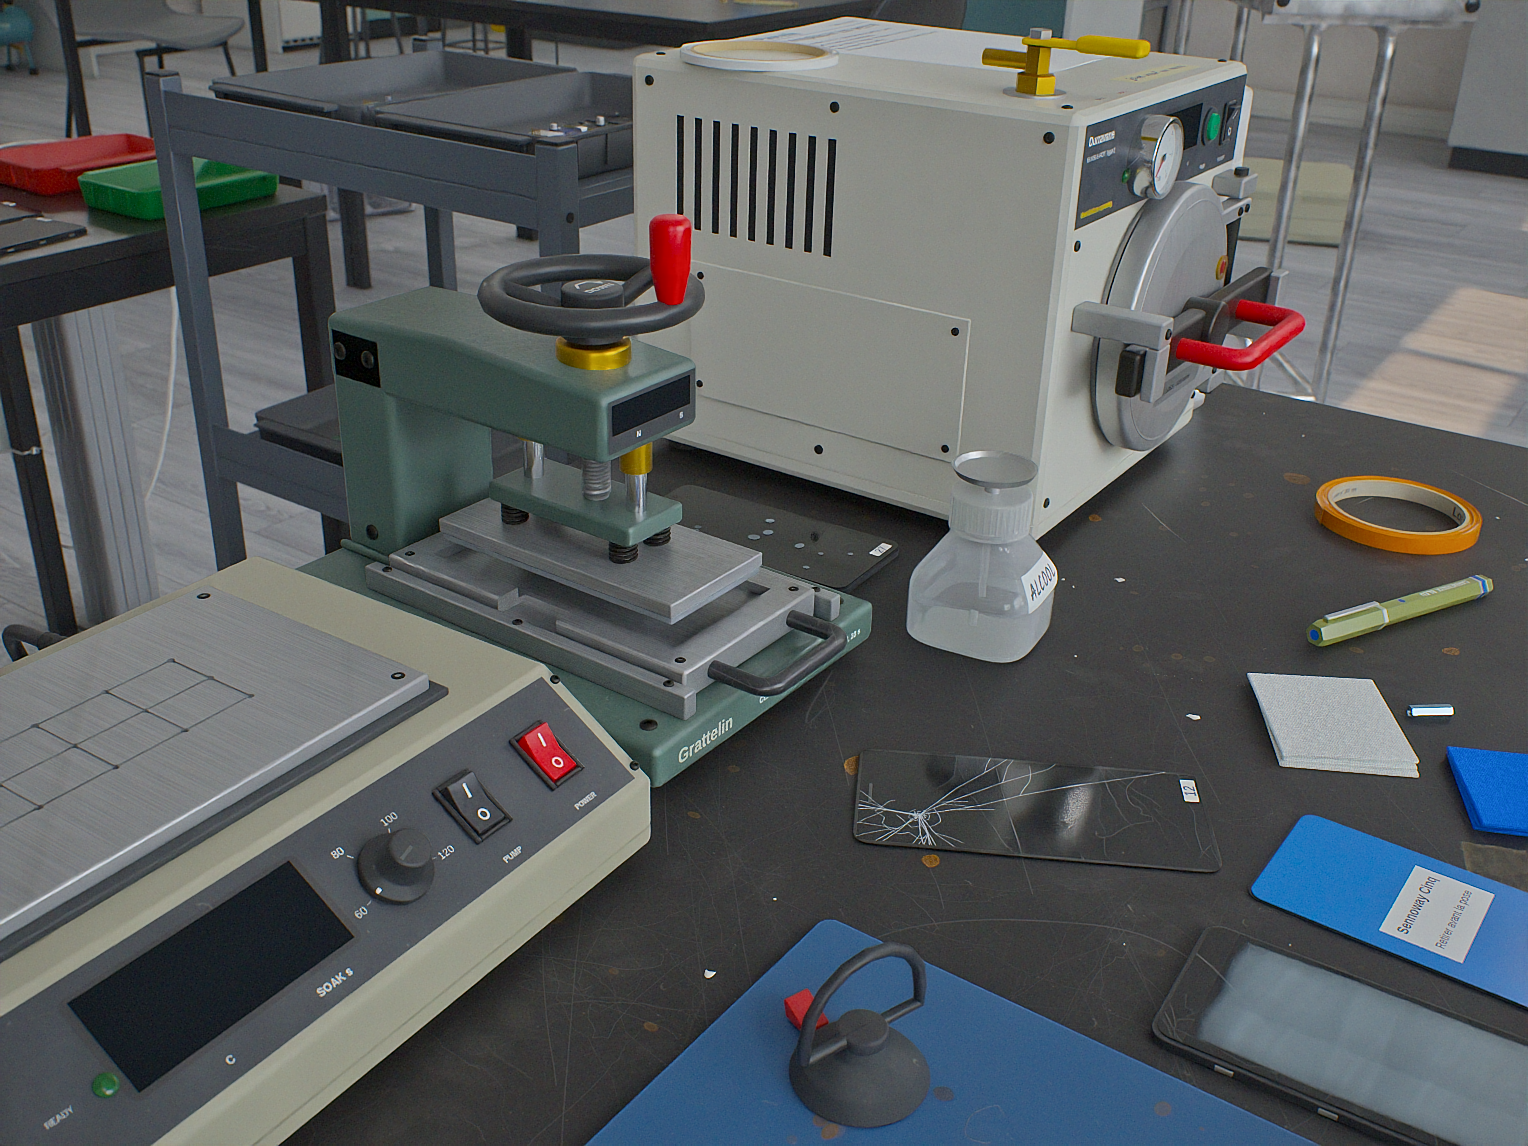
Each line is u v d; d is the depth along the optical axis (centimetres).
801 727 69.3
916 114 79.3
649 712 64.8
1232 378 260.0
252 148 124.3
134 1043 43.1
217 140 126.4
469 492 78.8
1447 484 97.4
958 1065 50.4
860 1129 47.8
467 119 128.3
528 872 53.3
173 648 57.8
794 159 84.7
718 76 85.5
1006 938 56.6
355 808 51.4
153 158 163.8
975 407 83.5
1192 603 81.5
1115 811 63.9
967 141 78.2
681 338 93.7
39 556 217.3
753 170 86.5
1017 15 486.2
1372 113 232.3
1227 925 57.6
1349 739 68.6
